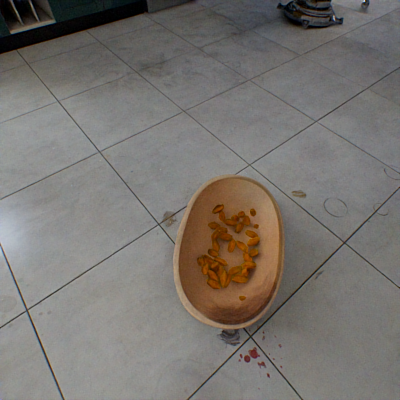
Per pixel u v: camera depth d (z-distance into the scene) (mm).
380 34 1834
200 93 1394
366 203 998
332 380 675
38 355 697
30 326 736
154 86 1427
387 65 1591
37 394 649
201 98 1368
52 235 900
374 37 1805
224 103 1347
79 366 684
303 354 708
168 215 954
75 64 1543
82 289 797
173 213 959
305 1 1859
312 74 1519
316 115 1302
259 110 1318
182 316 758
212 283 767
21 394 649
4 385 658
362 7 2079
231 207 933
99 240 892
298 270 842
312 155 1141
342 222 948
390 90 1438
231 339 725
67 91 1386
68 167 1080
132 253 867
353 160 1127
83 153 1127
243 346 716
